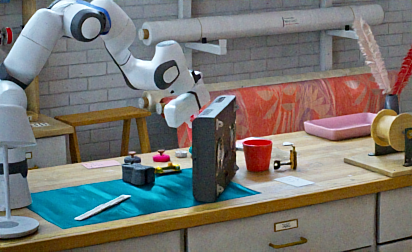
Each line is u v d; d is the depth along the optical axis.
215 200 3.624
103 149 5.922
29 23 3.545
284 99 6.036
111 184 3.840
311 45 6.554
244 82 6.129
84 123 5.409
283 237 3.715
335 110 6.190
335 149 4.336
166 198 3.666
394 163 4.035
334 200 3.811
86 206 3.575
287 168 4.051
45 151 5.207
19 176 3.560
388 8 6.824
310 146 4.389
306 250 3.773
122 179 3.891
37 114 5.371
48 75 5.704
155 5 5.980
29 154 5.164
